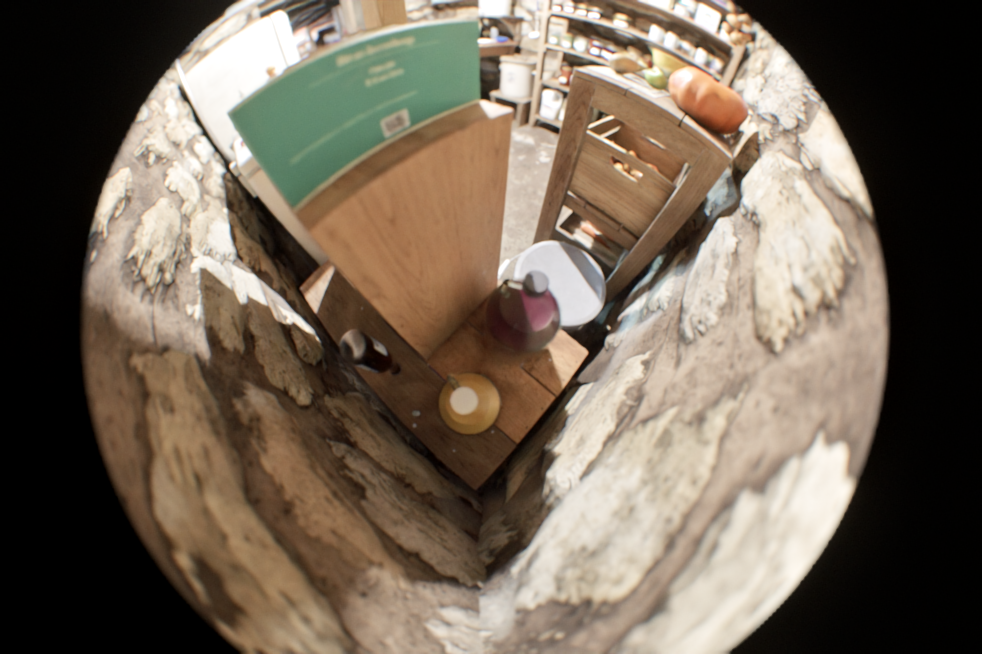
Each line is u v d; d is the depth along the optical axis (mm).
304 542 127
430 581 189
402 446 522
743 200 223
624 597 82
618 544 133
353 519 196
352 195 173
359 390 664
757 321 143
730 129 225
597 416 369
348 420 430
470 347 623
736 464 92
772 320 117
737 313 190
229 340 239
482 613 156
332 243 187
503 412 567
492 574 244
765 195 154
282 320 519
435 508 403
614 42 830
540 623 103
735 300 203
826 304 51
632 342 516
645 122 329
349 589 112
